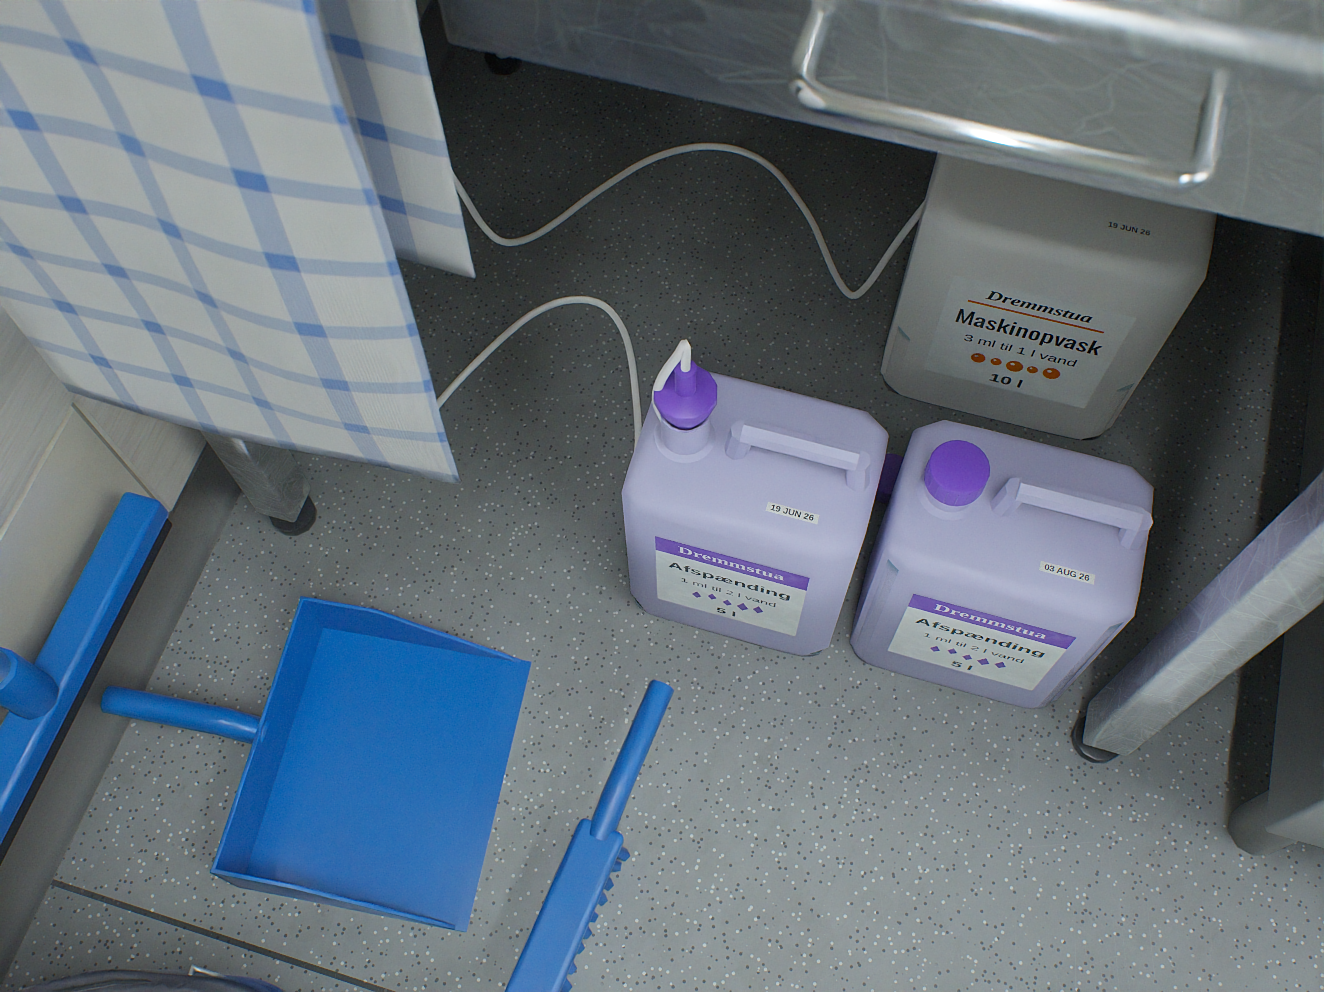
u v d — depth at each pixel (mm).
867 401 1289
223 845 1039
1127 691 998
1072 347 1131
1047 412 1233
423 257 638
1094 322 1091
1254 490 1242
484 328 1332
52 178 545
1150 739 1140
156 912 1088
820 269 1358
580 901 1028
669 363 902
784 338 1322
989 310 1119
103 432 1004
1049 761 1133
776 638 1145
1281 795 961
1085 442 1266
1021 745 1139
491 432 1280
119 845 1112
